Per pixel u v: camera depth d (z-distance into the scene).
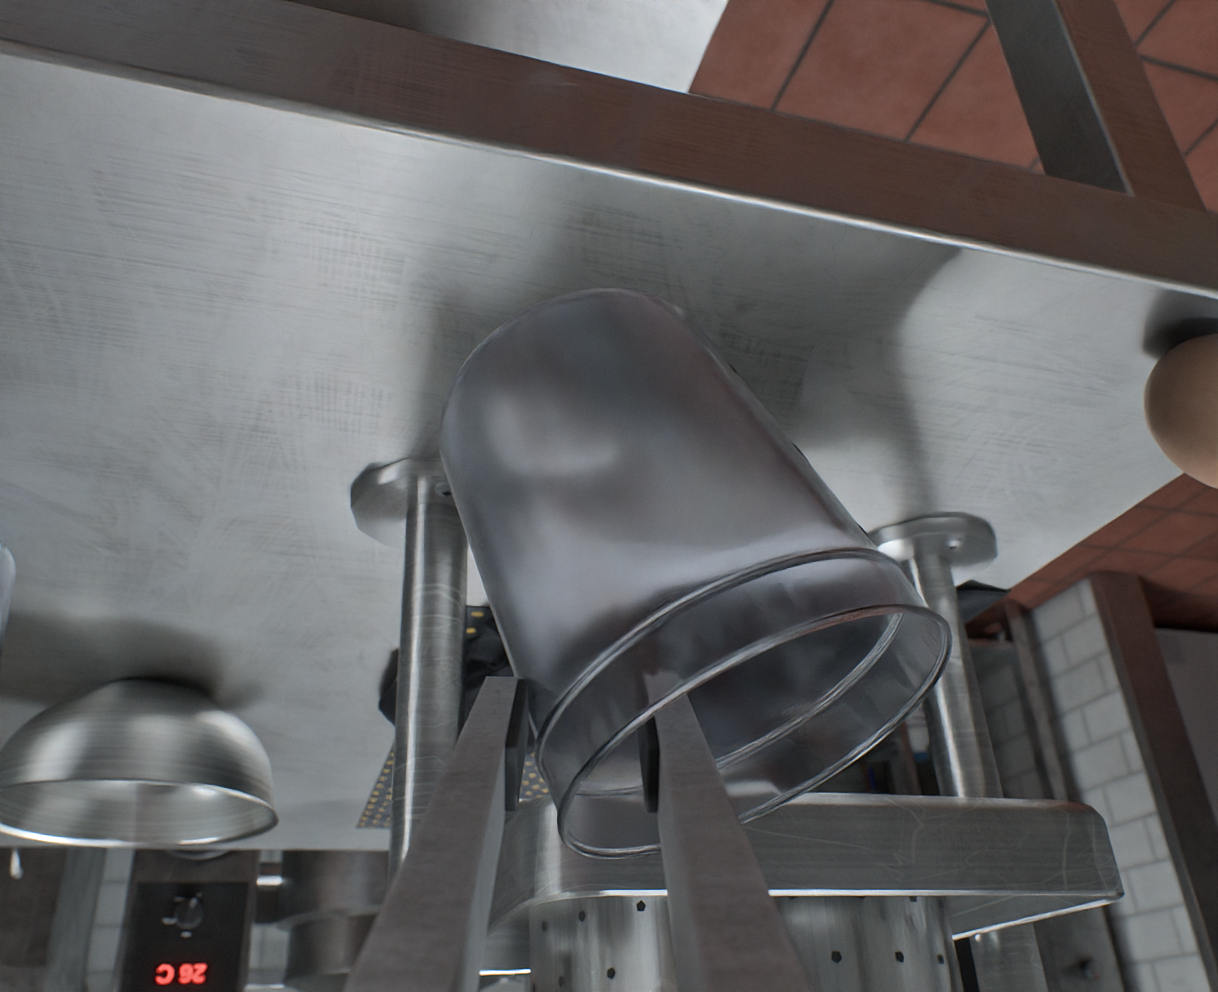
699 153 0.299
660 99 0.305
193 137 0.268
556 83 0.295
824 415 0.395
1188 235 0.355
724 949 0.110
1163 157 0.434
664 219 0.302
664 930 0.323
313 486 0.422
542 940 0.359
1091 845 0.334
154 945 2.004
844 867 0.305
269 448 0.396
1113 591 2.689
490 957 0.448
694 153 0.298
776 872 0.298
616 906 0.334
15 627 0.528
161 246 0.301
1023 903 0.382
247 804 0.650
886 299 0.338
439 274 0.317
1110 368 0.378
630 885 0.284
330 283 0.318
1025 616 2.950
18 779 0.529
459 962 0.108
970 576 0.511
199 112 0.261
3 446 0.386
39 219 0.290
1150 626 2.669
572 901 0.348
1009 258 0.324
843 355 0.363
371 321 0.335
